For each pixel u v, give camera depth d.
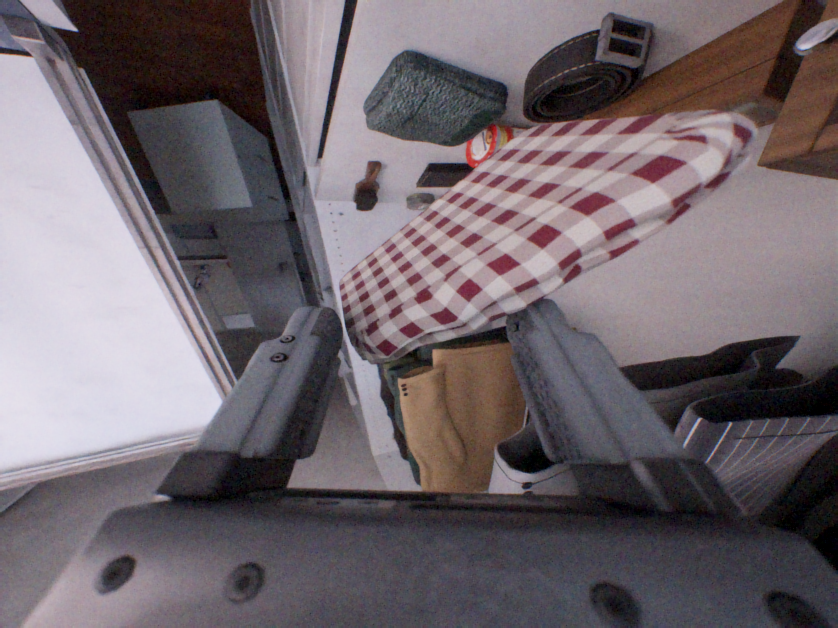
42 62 0.321
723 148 0.051
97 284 0.459
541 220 0.068
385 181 0.565
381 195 0.665
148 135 1.268
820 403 0.259
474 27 0.214
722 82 0.239
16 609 0.685
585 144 0.071
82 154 0.388
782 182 0.374
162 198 2.636
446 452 0.632
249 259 2.343
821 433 0.160
